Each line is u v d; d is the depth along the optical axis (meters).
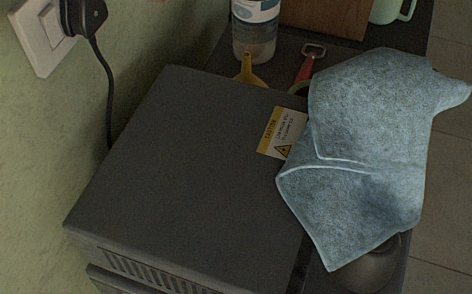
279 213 0.502
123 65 0.636
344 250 0.492
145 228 0.495
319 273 0.590
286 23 0.990
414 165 0.553
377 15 0.953
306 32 0.981
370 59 0.565
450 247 1.581
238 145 0.557
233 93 0.607
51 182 0.553
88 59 0.551
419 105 0.528
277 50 0.834
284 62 0.815
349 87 0.554
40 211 0.548
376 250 0.516
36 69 0.461
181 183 0.528
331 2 0.909
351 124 0.553
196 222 0.498
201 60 0.940
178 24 0.776
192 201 0.513
